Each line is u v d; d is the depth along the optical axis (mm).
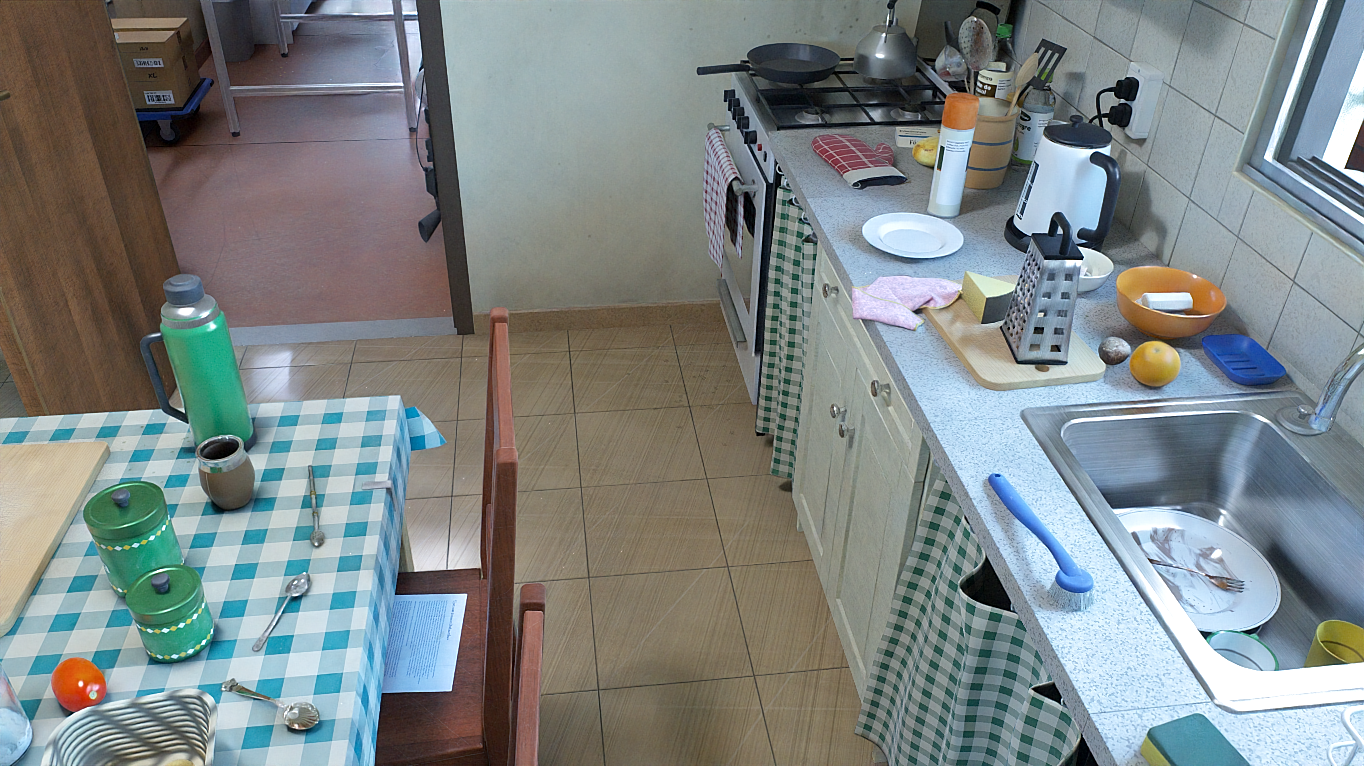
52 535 1477
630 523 2661
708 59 2998
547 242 3253
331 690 1285
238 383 1614
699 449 2920
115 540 1341
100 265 2666
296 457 1658
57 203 2468
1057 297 1590
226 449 1556
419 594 1832
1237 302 1771
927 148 2295
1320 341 1585
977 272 1928
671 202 3231
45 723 1239
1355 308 1513
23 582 1401
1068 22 2274
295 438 1698
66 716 1248
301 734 1232
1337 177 1567
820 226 2084
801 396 2472
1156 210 1989
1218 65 1784
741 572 2524
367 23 6263
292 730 1236
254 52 5772
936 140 2303
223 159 4541
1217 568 1536
